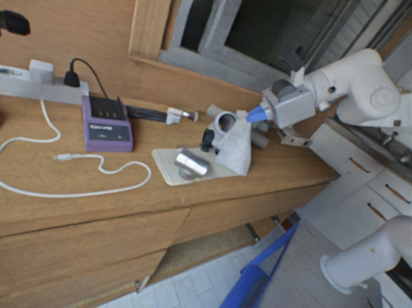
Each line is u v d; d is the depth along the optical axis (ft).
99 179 1.174
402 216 1.763
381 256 1.796
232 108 2.997
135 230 1.388
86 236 1.176
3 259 0.997
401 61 4.264
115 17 1.638
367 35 3.747
